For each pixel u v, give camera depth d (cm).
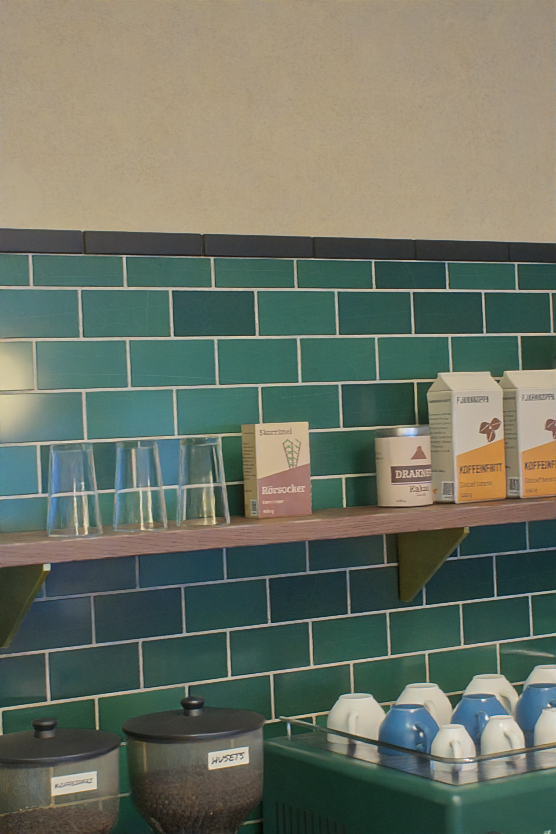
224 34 254.9
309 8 263.2
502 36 283.8
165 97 249.3
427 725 230.5
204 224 252.3
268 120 258.7
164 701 246.3
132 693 243.7
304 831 236.7
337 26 266.0
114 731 241.9
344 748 236.5
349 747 237.1
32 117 237.9
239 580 253.8
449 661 274.1
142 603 244.8
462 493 259.4
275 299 258.0
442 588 273.8
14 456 234.7
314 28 263.6
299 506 244.8
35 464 236.4
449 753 218.6
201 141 252.4
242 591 253.8
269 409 257.0
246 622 254.1
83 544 216.0
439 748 219.4
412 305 272.1
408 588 266.8
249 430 243.2
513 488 266.7
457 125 278.2
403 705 235.1
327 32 264.9
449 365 275.6
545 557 285.5
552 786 214.9
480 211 280.4
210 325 251.9
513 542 281.9
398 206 271.5
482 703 236.9
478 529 278.0
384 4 270.9
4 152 235.5
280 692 256.9
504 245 281.9
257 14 258.1
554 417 268.2
